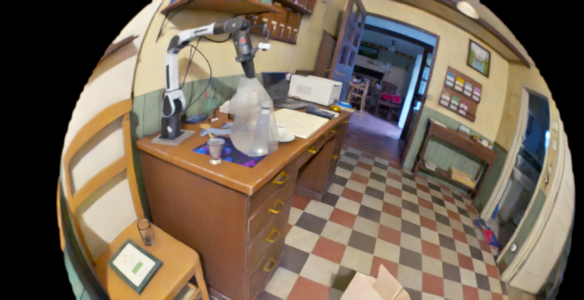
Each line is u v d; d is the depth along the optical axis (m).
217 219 0.766
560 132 0.637
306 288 1.280
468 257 1.782
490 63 1.878
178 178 0.743
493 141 2.475
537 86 0.949
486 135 2.488
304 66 2.130
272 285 1.246
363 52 7.465
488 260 1.791
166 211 0.874
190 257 0.720
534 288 1.331
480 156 2.404
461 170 2.883
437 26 1.967
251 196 0.705
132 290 0.514
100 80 0.307
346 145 3.391
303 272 1.374
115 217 0.669
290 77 1.851
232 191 0.680
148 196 0.887
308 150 1.136
